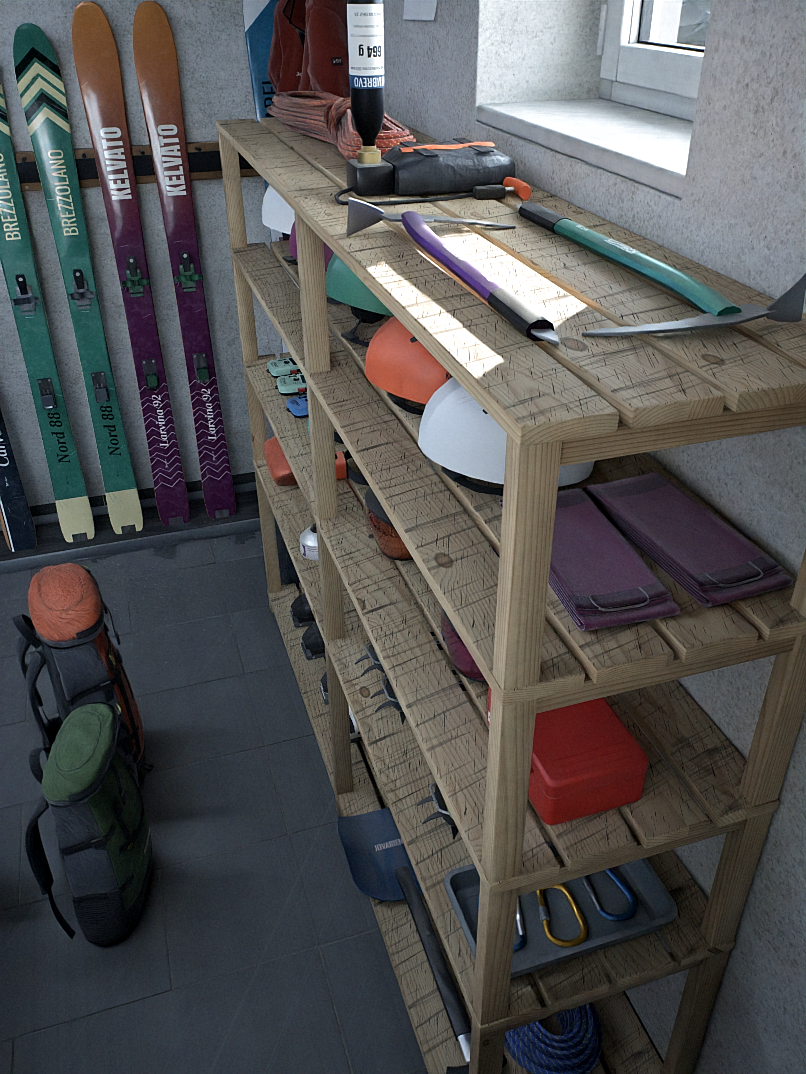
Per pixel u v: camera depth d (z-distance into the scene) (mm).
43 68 2603
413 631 1450
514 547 804
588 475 1243
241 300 2338
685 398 781
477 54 1652
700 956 1308
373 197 1441
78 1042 1744
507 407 766
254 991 1828
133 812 1908
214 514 3343
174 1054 1724
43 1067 1705
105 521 3331
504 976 1170
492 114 1638
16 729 2453
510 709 911
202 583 3024
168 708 2519
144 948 1909
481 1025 1216
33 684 1995
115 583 3024
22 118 2675
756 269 1035
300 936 1930
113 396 3053
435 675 1361
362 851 1996
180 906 1993
